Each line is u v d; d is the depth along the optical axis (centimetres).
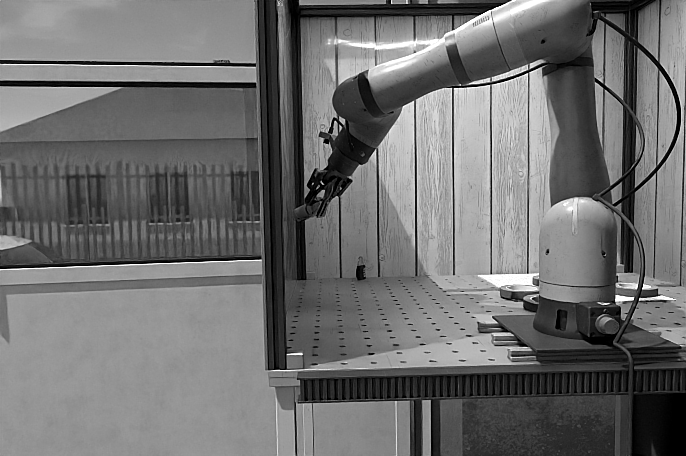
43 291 201.7
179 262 207.7
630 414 87.9
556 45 100.8
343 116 121.1
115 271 204.2
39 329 202.4
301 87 178.6
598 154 115.0
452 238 186.2
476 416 230.6
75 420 206.5
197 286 209.5
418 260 186.4
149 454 211.3
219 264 209.5
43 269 200.6
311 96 181.7
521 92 183.1
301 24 179.9
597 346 93.8
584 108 114.8
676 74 160.5
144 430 210.4
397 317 128.3
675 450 248.2
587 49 114.7
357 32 180.5
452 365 93.3
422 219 185.5
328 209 184.5
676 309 131.0
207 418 213.5
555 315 100.9
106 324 205.7
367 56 181.1
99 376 206.6
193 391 212.0
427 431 228.2
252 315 213.3
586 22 98.5
